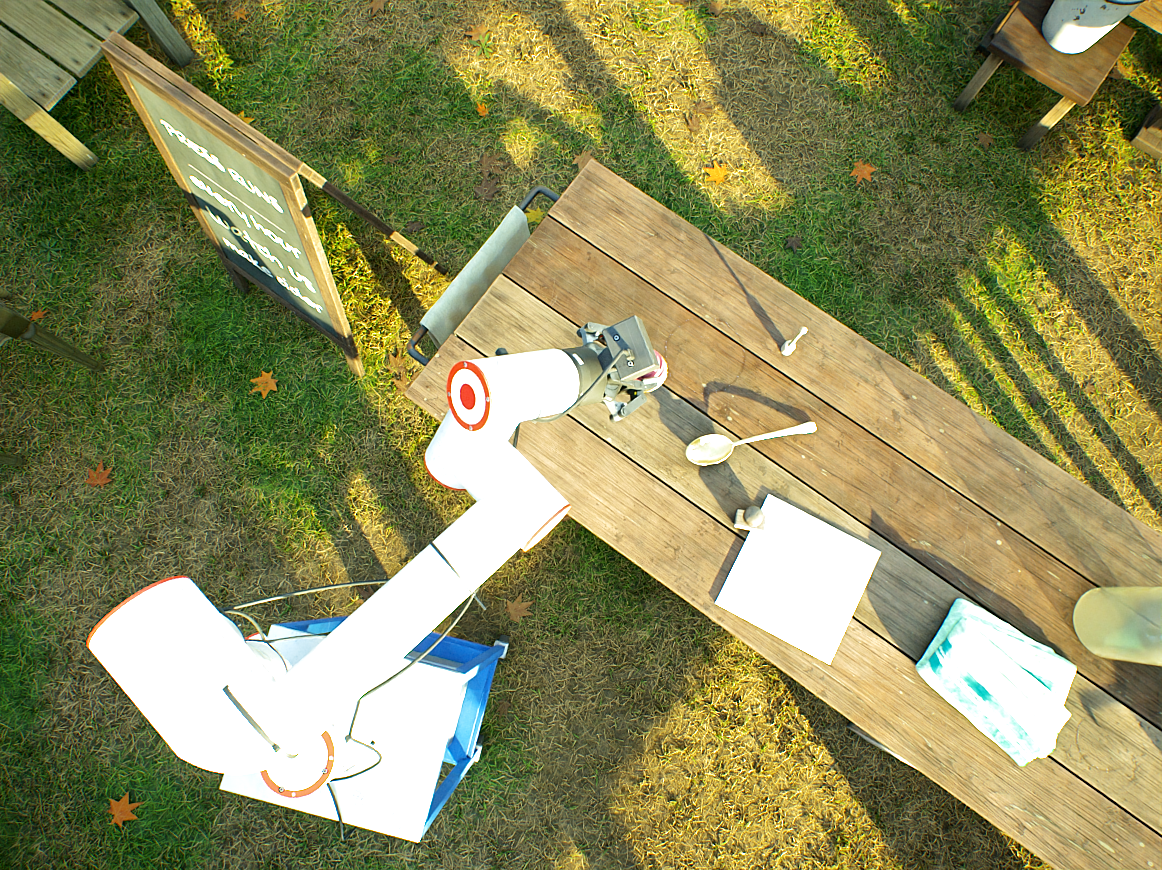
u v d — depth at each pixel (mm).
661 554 1265
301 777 1114
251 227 1775
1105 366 2215
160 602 779
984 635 1215
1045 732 1183
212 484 2150
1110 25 1961
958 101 2342
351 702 807
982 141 2347
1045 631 1241
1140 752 1205
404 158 2340
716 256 1364
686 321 1342
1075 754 1205
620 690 2046
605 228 1375
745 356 1330
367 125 2359
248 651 812
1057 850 1178
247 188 1597
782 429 1305
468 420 823
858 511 1279
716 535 1270
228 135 1431
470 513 864
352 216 2303
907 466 1293
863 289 2260
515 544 866
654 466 1292
